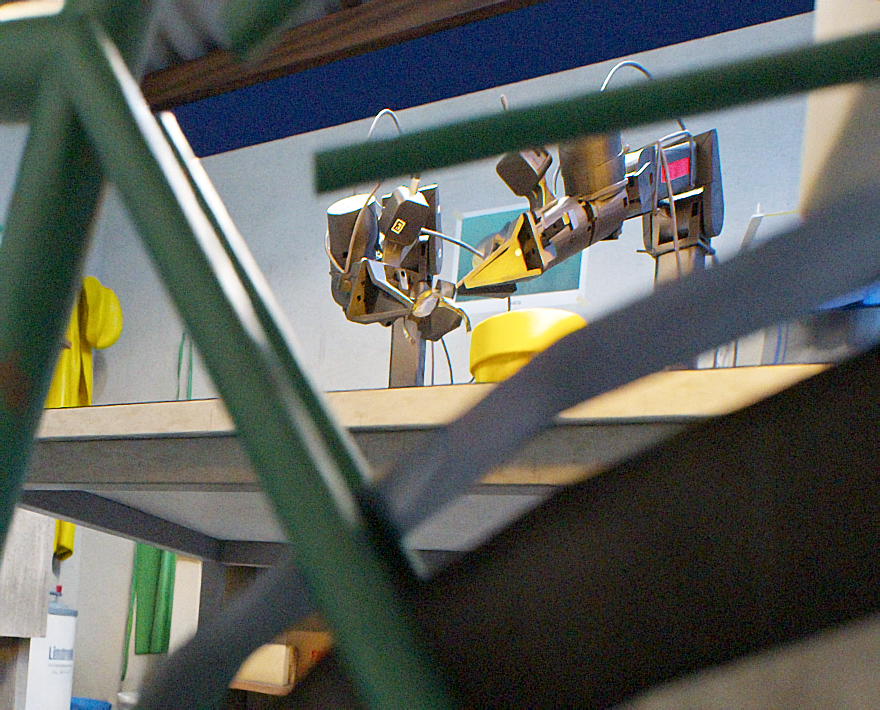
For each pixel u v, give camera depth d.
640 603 0.145
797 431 0.136
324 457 0.165
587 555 0.150
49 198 0.234
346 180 0.230
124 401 3.423
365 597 0.152
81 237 0.242
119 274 3.454
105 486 0.799
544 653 0.153
